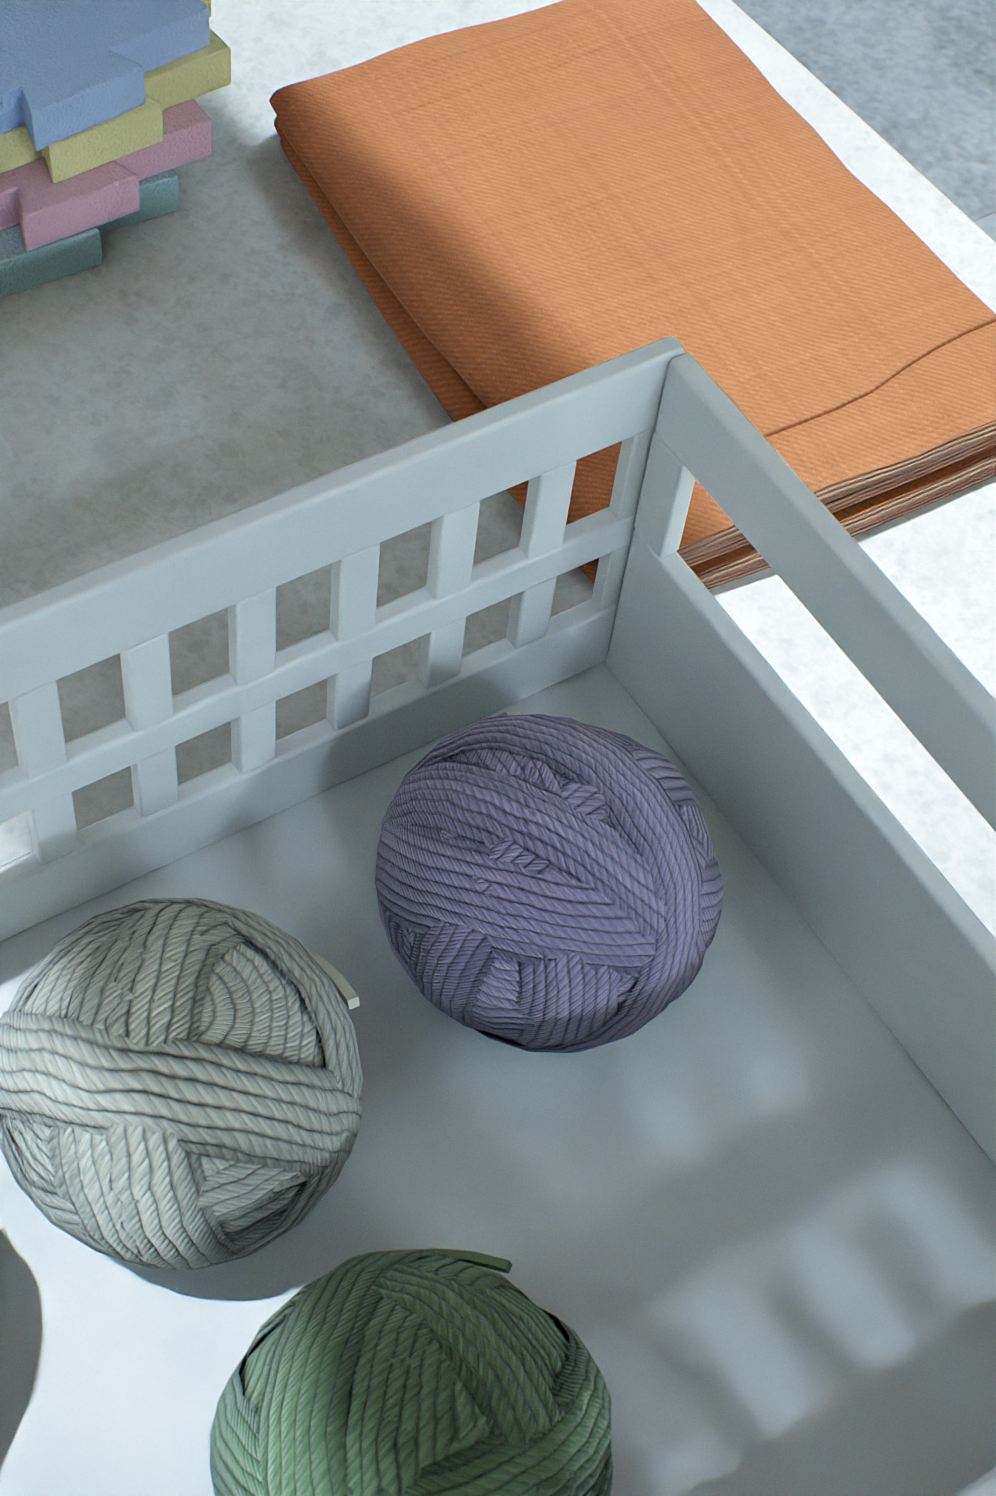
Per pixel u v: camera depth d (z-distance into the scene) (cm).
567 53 68.1
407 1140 49.5
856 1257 48.7
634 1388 46.6
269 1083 43.3
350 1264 42.6
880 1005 51.8
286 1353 40.6
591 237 63.4
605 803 47.0
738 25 74.3
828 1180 49.7
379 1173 48.9
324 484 45.3
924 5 105.4
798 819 51.6
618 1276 48.0
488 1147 49.5
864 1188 49.7
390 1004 51.4
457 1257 44.3
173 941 44.5
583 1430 40.5
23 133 62.5
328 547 46.5
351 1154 49.2
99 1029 43.2
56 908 51.6
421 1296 41.1
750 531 48.1
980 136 100.0
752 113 67.2
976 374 61.5
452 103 66.4
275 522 44.8
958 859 55.7
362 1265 42.3
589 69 67.8
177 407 62.2
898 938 49.8
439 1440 39.2
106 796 54.7
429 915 47.2
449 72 67.0
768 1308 47.9
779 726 50.6
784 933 53.3
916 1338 47.8
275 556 45.7
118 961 44.2
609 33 68.7
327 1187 45.3
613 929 46.4
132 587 43.8
